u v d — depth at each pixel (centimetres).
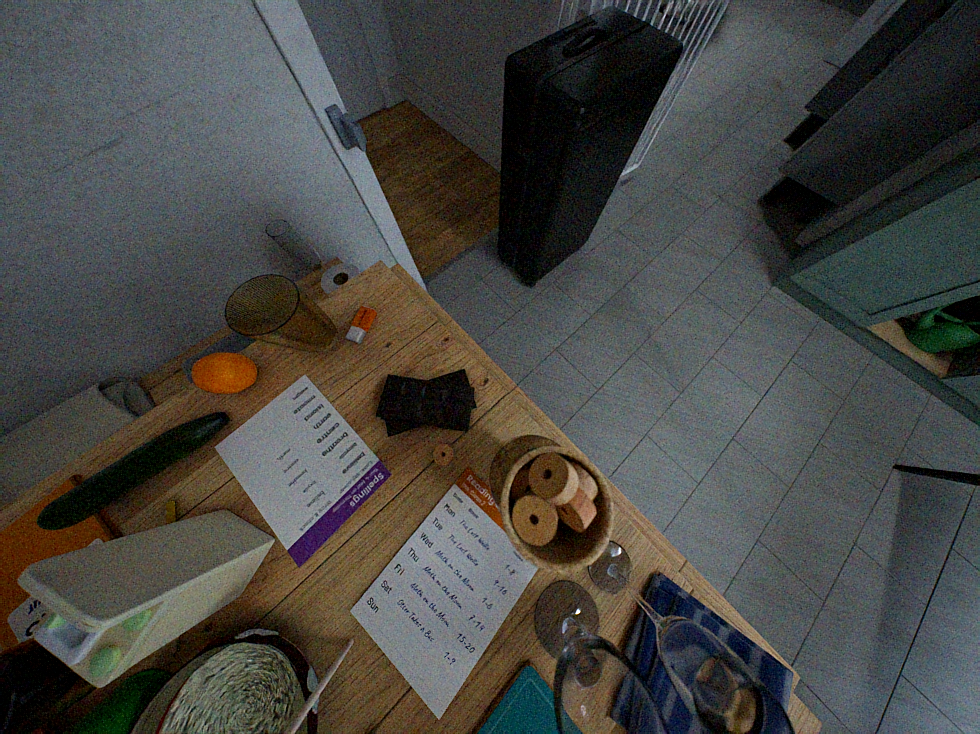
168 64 36.6
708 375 113.6
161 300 55.4
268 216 57.7
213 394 32.4
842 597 88.8
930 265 89.9
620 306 123.9
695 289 128.1
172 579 19.2
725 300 126.2
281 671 24.0
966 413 108.9
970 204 77.5
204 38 37.0
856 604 88.2
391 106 168.1
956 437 107.1
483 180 148.8
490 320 120.2
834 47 189.0
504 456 20.6
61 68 32.0
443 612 25.7
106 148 38.0
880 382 114.2
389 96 163.5
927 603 88.9
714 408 109.0
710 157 159.0
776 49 200.1
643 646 24.6
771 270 132.5
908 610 88.0
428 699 23.7
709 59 193.8
